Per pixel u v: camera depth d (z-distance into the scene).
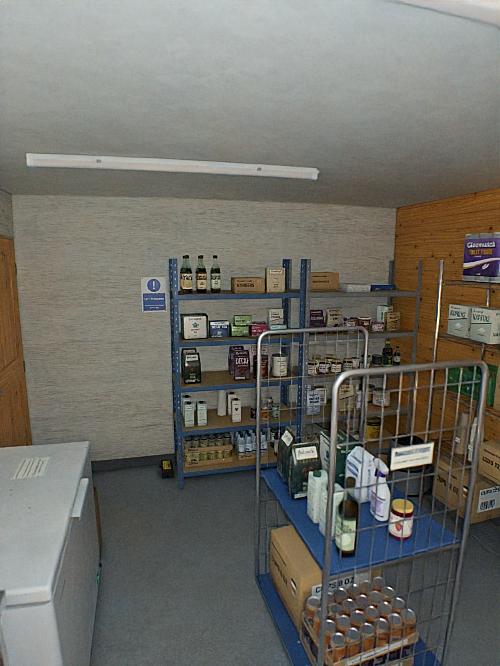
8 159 2.030
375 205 3.760
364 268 3.917
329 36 0.920
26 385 3.339
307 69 1.091
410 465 1.346
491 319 2.379
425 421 3.604
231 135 1.696
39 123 1.506
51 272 3.247
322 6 0.804
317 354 3.944
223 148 1.896
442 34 0.891
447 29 0.869
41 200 3.141
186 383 3.287
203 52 1.000
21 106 1.329
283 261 3.702
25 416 3.236
